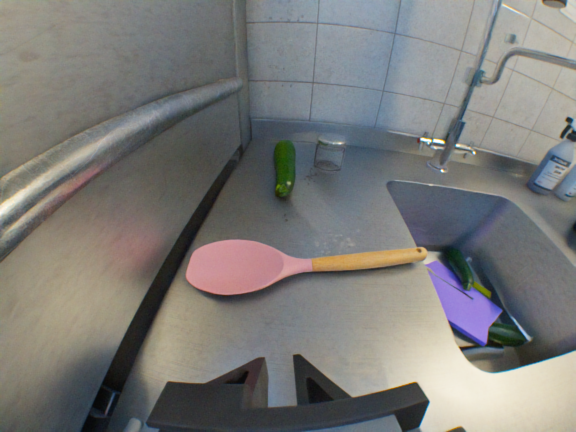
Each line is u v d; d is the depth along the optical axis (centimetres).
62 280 10.2
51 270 9.5
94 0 8.6
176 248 29.4
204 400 5.1
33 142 7.8
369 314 20.5
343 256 24.2
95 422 11.8
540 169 41.6
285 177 35.2
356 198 37.3
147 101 17.1
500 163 52.8
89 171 8.9
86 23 8.8
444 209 46.8
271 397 14.5
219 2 26.4
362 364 16.5
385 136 55.1
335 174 44.1
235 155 50.5
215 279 22.8
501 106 42.7
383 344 17.8
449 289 41.3
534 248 32.2
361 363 16.6
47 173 6.6
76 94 9.9
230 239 28.8
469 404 12.2
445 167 46.8
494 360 31.4
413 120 51.7
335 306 21.3
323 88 50.1
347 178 43.0
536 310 29.0
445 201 45.1
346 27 39.3
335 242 28.8
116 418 11.6
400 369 15.8
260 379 7.7
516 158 50.5
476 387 13.2
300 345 18.1
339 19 38.3
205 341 18.1
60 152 7.4
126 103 14.5
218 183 43.7
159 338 17.8
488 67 37.4
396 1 33.3
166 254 23.5
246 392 5.5
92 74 10.6
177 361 16.3
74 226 11.2
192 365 16.2
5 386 5.3
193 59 23.5
